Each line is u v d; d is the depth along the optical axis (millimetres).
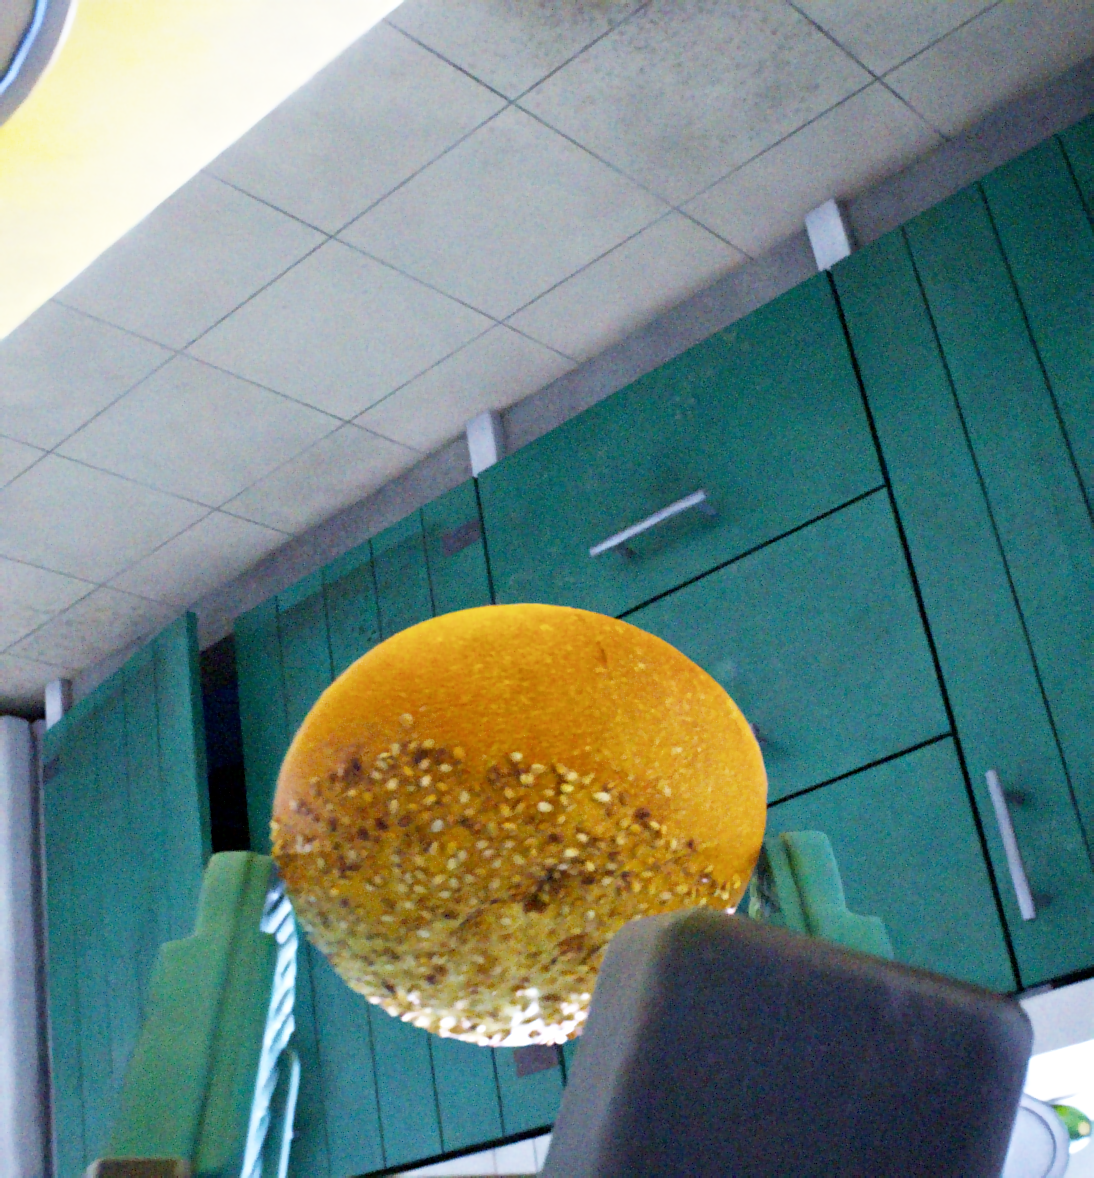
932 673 1514
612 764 229
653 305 1886
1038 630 1453
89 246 529
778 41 1532
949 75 1603
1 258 528
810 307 1710
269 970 233
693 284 1860
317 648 2105
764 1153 94
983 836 1450
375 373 1931
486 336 1896
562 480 1889
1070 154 1544
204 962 232
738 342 1764
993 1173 95
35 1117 2288
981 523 1517
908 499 1576
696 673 241
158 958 234
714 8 1483
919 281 1629
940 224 1626
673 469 1782
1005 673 1464
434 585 1988
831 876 247
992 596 1491
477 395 2002
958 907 1439
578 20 1475
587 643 234
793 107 1617
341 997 1924
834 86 1597
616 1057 99
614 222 1742
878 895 1495
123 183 505
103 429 1953
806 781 1576
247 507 2162
